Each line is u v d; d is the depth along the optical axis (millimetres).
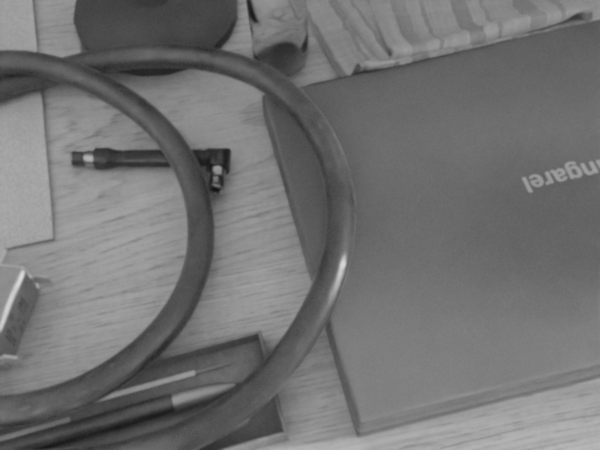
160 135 488
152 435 392
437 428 414
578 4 519
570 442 408
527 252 433
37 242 482
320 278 412
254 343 440
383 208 452
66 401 398
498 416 416
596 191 452
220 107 533
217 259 472
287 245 475
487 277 426
